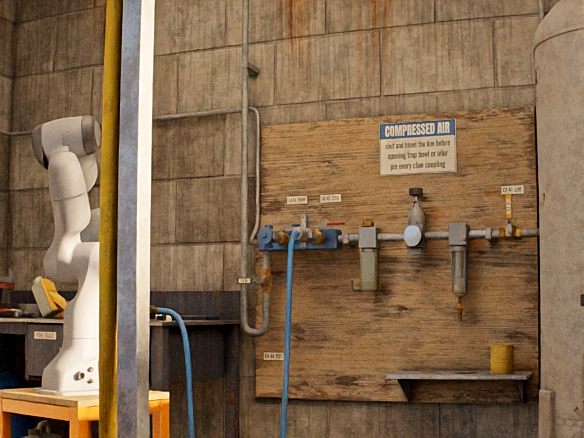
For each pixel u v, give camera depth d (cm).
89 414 243.5
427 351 327.5
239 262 361.6
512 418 315.8
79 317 262.8
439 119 331.7
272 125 357.7
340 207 344.4
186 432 365.6
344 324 340.6
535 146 317.3
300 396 345.3
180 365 315.7
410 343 330.2
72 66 400.5
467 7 332.5
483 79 328.4
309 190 349.7
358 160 342.9
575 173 252.3
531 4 323.0
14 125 411.9
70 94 399.7
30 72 409.9
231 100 367.9
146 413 142.3
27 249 403.9
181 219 373.0
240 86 366.8
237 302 355.2
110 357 145.6
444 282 326.9
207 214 368.5
